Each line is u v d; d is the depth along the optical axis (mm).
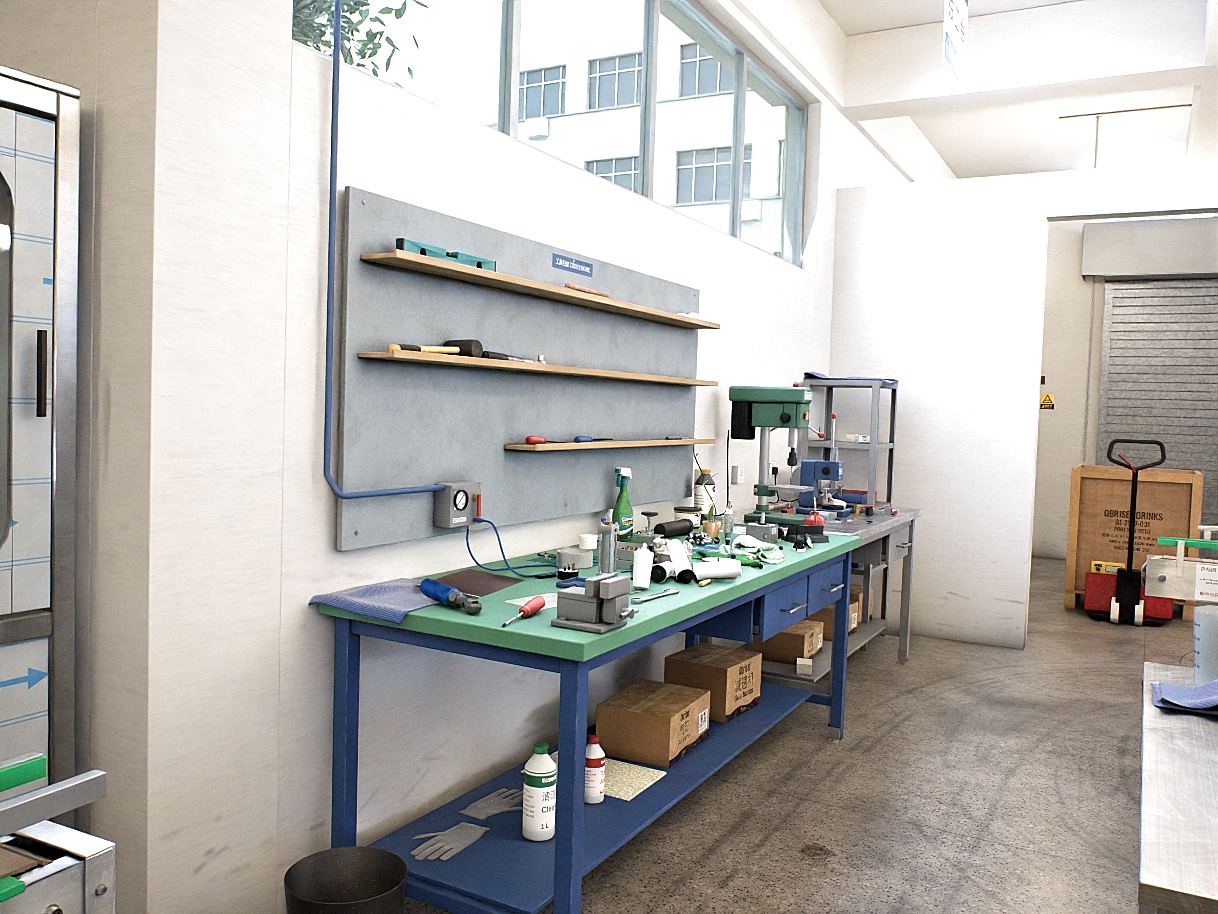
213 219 2075
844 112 5998
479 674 3003
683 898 2601
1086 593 6572
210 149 2059
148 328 1967
